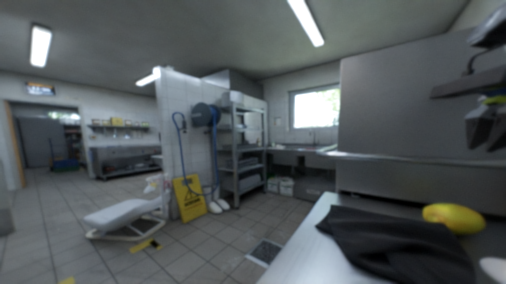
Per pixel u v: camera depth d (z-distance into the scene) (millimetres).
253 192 2415
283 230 1438
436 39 387
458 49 369
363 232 308
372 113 473
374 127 474
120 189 2623
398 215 394
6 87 2527
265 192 2352
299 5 1254
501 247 280
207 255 1146
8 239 1353
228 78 2310
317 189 1959
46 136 4721
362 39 1805
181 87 1631
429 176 420
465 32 361
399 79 432
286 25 1562
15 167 2629
